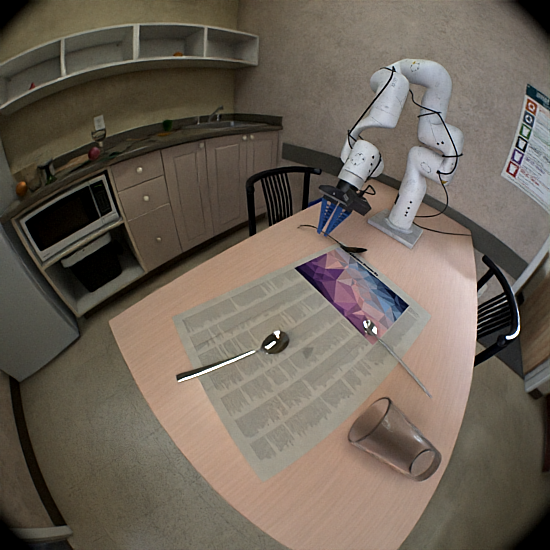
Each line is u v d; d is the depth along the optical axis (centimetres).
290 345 37.6
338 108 106.4
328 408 29.4
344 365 35.0
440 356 35.5
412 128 84.1
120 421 72.1
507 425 60.3
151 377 30.5
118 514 36.2
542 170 36.9
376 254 59.4
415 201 59.7
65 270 105.3
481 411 74.8
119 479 50.5
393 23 47.8
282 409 29.2
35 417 52.6
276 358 35.6
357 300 46.2
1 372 47.8
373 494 18.3
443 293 49.4
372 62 73.5
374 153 46.6
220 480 20.4
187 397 29.1
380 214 76.1
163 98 111.8
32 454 34.6
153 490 51.9
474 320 42.4
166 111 120.7
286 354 36.3
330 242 61.7
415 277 53.4
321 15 65.9
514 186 55.4
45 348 74.1
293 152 147.9
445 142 39.6
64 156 80.6
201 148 109.5
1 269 42.4
